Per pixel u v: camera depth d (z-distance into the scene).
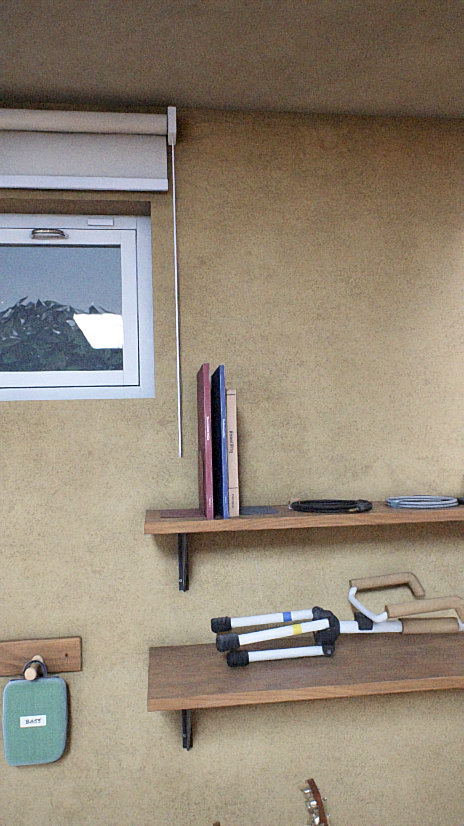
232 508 1.199
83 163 1.365
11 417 1.339
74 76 1.283
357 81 1.329
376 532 1.423
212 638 1.368
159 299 1.389
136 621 1.350
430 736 1.416
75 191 1.378
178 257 1.398
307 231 1.437
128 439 1.366
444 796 1.414
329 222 1.444
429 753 1.414
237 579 1.381
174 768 1.346
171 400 1.382
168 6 1.085
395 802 1.400
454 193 1.485
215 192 1.415
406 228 1.466
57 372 1.439
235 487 1.202
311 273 1.434
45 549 1.335
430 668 1.181
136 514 1.361
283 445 1.407
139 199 1.394
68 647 1.314
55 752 1.249
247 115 1.433
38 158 1.354
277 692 1.101
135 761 1.336
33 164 1.352
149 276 1.479
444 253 1.475
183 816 1.343
